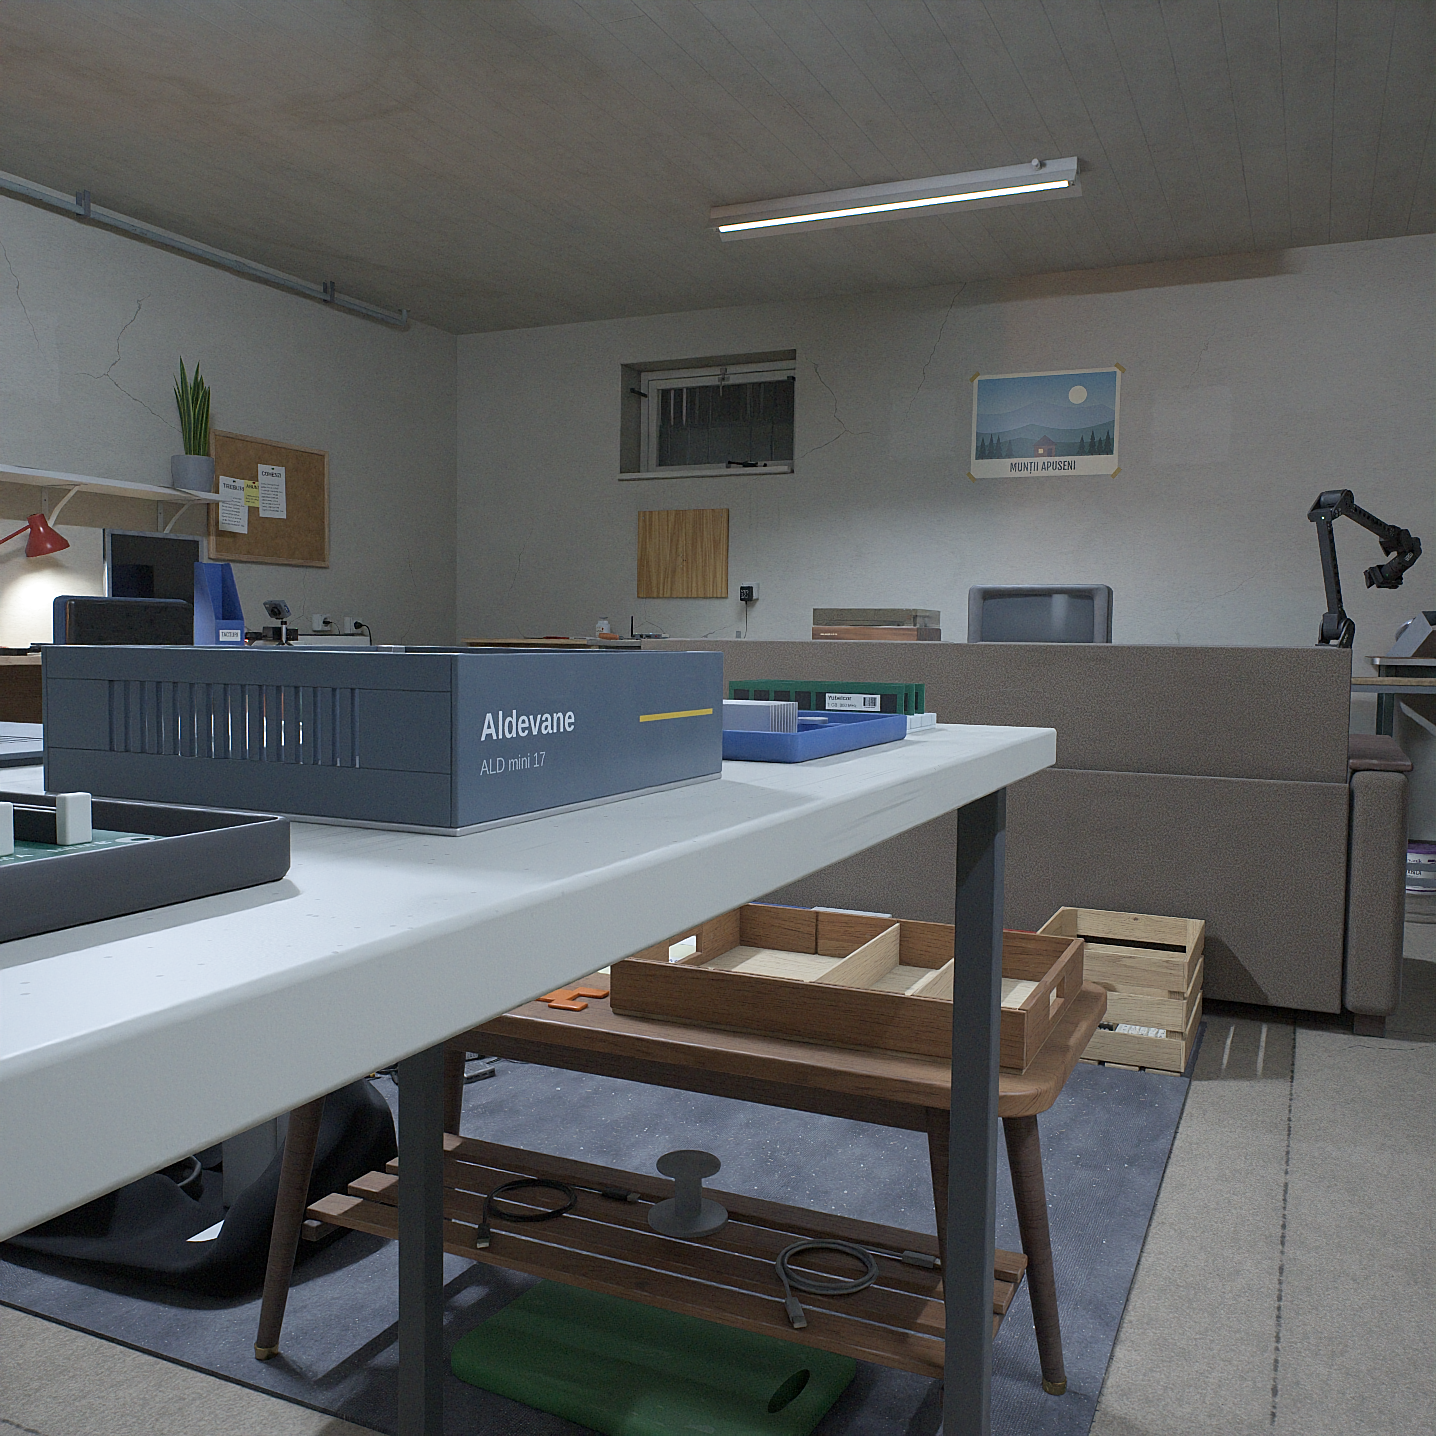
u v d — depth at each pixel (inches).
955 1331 37.81
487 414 249.90
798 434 223.31
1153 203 171.28
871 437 217.86
